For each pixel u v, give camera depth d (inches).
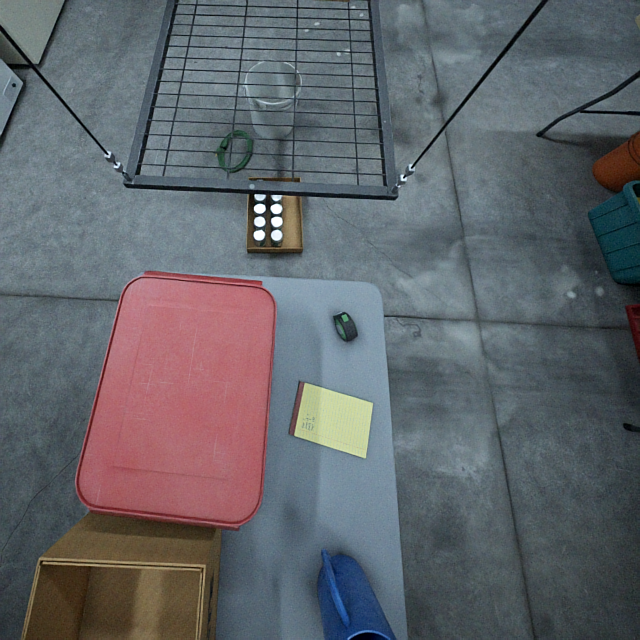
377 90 39.94
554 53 91.12
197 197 75.65
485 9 97.86
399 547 30.09
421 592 50.30
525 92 86.14
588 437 57.59
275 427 33.71
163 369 28.20
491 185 76.13
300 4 99.38
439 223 72.75
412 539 52.65
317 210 74.18
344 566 28.09
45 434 58.47
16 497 55.12
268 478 32.11
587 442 57.32
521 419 58.70
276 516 31.01
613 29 94.32
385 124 37.68
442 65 89.86
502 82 87.46
